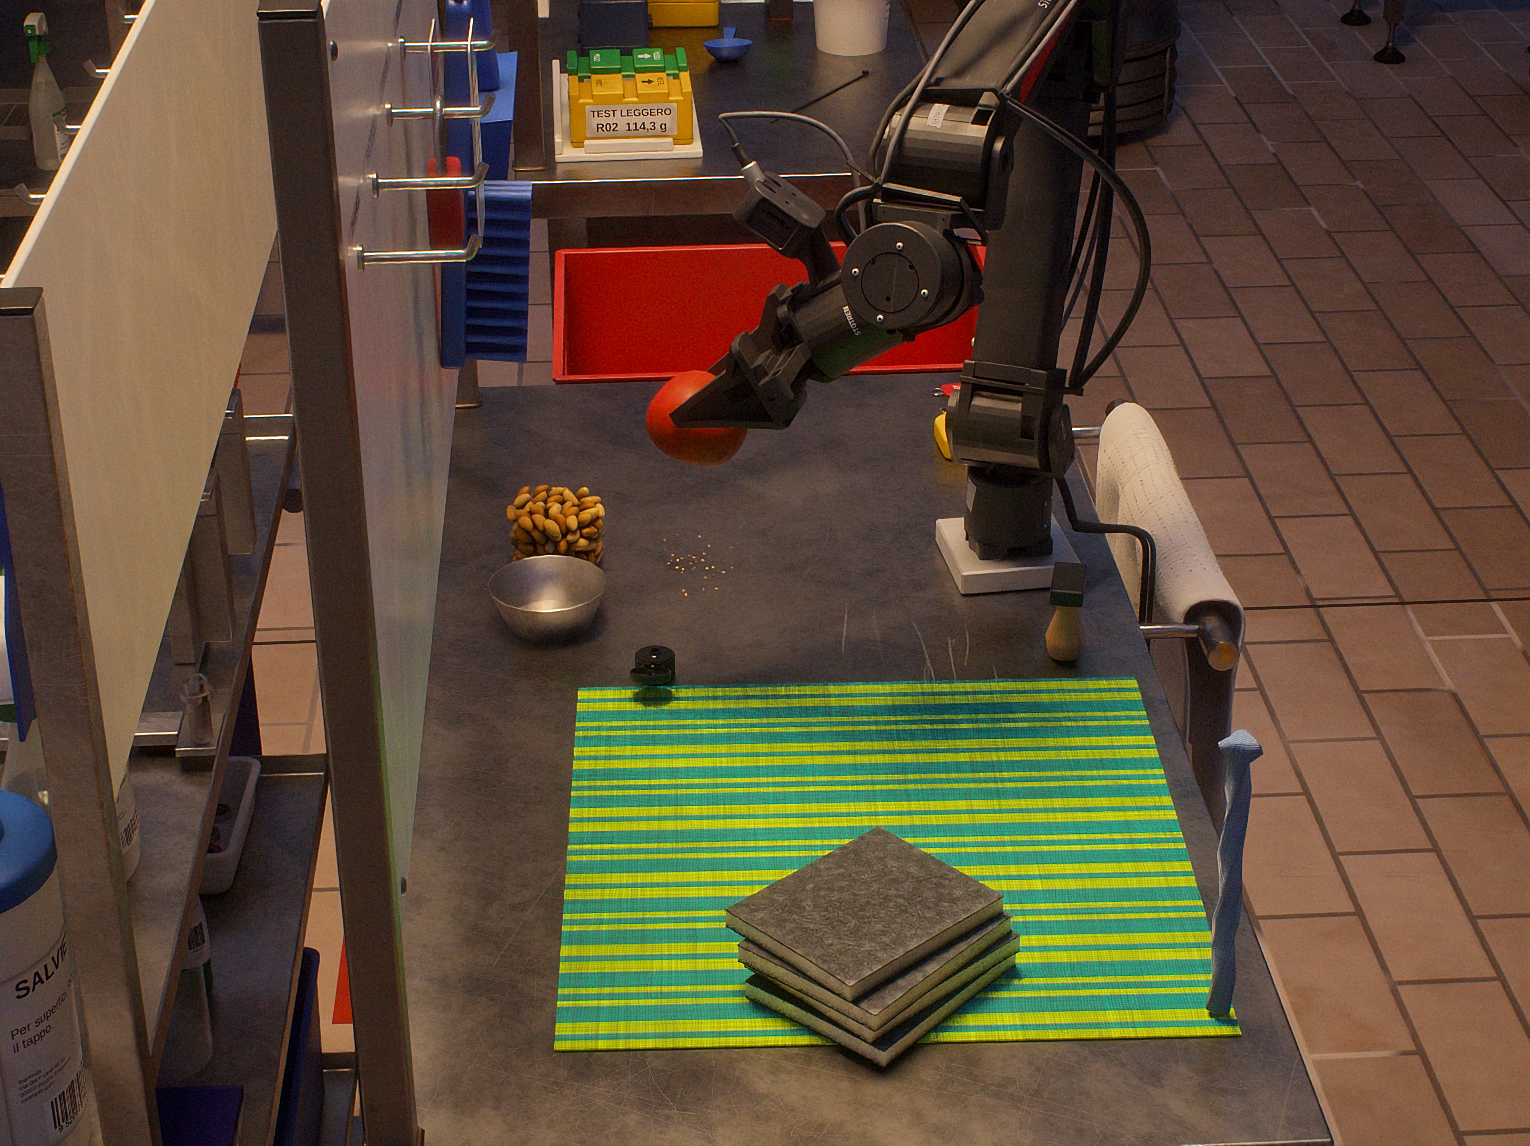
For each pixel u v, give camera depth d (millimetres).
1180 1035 1472
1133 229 5107
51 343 1272
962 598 1920
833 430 2173
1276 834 3278
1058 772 1710
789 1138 1401
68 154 1348
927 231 1586
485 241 1742
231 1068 2047
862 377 2266
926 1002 1471
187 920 1633
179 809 1757
